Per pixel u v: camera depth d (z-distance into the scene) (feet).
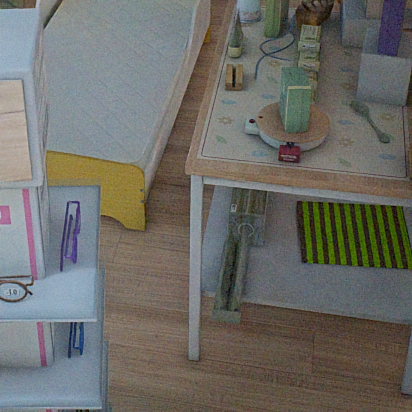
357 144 8.482
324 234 9.882
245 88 9.353
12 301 4.623
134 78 12.780
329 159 8.314
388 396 9.221
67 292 4.671
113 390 9.434
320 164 8.259
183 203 11.848
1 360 5.077
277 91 9.280
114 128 11.796
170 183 12.201
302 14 10.122
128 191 11.177
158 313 10.287
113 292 10.588
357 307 9.013
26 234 4.592
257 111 9.001
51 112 12.163
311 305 9.062
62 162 11.218
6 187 4.443
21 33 4.310
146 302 10.434
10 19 4.430
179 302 10.412
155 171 11.726
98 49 13.483
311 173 8.160
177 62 13.082
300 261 9.580
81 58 13.294
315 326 10.027
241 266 9.136
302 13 10.120
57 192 5.343
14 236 4.602
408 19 10.291
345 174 8.126
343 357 9.656
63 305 4.597
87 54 13.378
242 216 9.635
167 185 12.168
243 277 9.195
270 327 10.043
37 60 4.266
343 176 8.104
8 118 4.170
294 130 8.409
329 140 8.553
